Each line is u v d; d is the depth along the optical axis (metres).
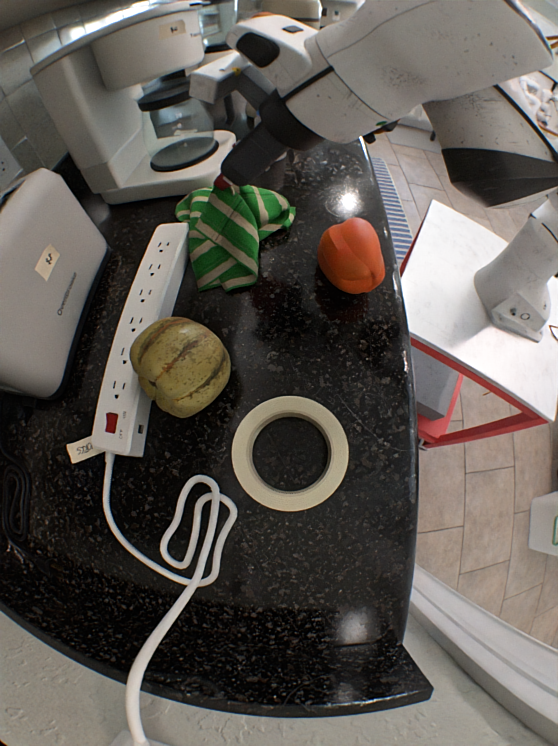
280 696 0.122
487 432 0.650
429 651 0.180
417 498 0.263
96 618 0.180
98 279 0.339
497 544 0.967
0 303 0.175
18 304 0.200
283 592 0.228
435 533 1.016
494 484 1.073
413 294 0.519
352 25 0.075
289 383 0.300
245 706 0.108
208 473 0.269
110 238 0.382
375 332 0.320
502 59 0.051
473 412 1.194
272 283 0.342
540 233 0.323
